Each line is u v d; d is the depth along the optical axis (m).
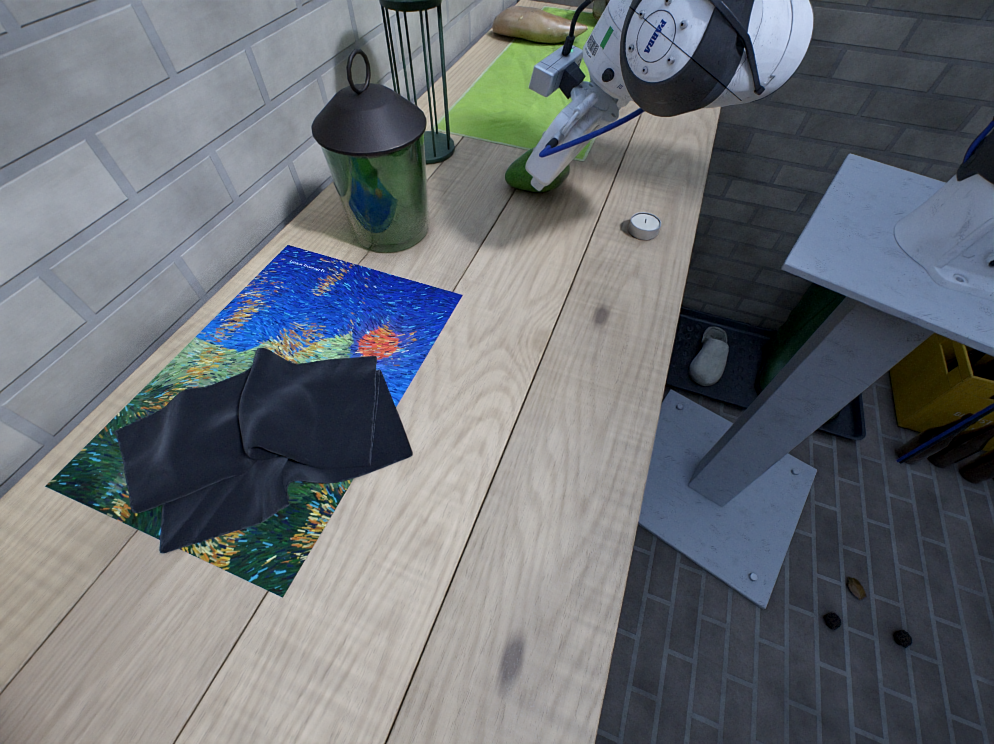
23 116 0.341
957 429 0.769
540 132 0.739
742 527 1.214
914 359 1.422
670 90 0.351
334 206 0.621
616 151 0.709
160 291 0.483
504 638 0.326
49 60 0.346
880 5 0.927
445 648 0.322
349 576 0.349
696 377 1.476
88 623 0.330
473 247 0.574
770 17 0.342
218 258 0.538
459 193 0.641
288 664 0.316
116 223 0.423
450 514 0.377
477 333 0.491
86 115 0.377
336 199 0.630
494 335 0.490
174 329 0.512
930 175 1.109
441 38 0.577
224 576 0.348
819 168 1.181
